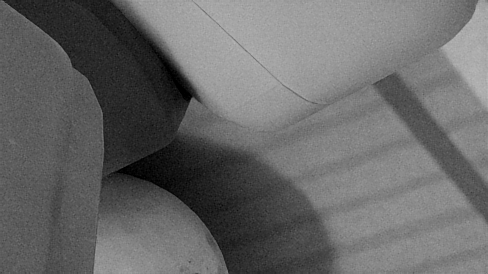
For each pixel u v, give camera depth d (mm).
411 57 152
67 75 89
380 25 148
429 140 205
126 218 206
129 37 156
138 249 203
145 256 203
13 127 81
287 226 227
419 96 200
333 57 153
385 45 150
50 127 84
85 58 158
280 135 213
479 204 211
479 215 213
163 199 213
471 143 203
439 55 194
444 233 218
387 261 226
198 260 208
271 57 155
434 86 198
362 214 220
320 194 220
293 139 213
